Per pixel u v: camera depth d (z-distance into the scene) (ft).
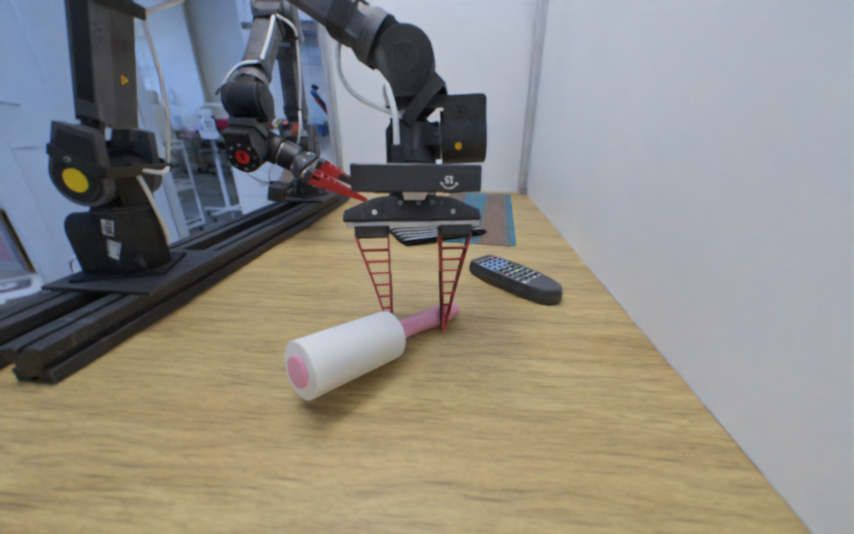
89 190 1.238
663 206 1.271
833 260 0.681
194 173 21.099
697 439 0.905
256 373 1.106
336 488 0.764
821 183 0.710
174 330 1.321
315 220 2.803
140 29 19.042
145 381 1.062
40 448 0.841
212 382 1.064
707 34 1.074
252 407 0.975
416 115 1.153
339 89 3.902
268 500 0.737
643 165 1.428
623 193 1.597
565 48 2.692
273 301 1.548
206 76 20.326
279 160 2.184
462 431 0.913
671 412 0.990
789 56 0.794
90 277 1.360
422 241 2.306
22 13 5.447
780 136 0.808
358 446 0.865
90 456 0.824
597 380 1.109
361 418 0.947
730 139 0.961
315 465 0.815
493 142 4.024
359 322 1.053
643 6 1.487
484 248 2.272
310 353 0.879
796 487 0.734
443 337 1.314
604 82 1.881
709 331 1.009
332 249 2.194
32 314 1.170
